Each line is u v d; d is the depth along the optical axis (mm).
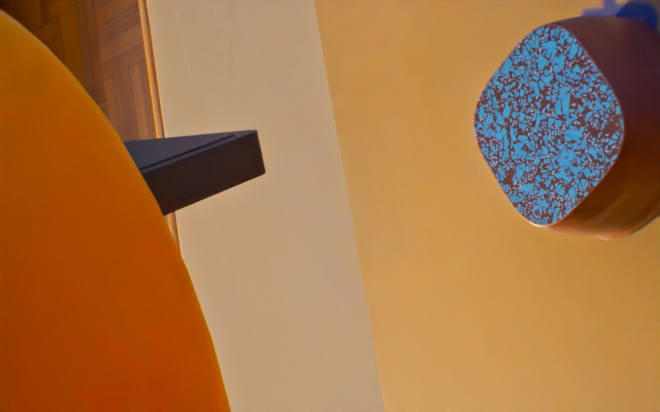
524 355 222
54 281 85
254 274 281
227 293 289
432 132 237
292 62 268
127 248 91
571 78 188
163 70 305
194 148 119
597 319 209
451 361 235
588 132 186
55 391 82
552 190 192
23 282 83
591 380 211
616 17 197
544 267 218
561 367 216
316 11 260
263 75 276
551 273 216
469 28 228
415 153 240
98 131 95
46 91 93
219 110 289
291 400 273
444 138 234
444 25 233
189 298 96
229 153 120
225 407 98
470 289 231
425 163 238
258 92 277
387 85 245
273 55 273
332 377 263
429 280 239
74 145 91
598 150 185
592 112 185
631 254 204
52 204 87
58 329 84
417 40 239
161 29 305
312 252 266
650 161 185
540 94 193
